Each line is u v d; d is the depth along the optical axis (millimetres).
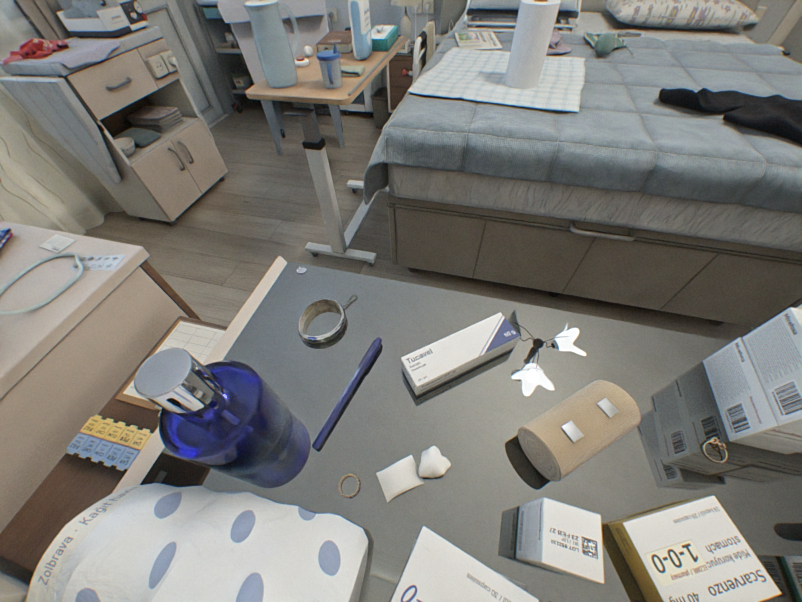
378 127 2671
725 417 317
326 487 295
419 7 2349
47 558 212
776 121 859
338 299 434
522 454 307
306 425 331
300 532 235
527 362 367
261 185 2204
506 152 949
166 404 210
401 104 1130
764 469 291
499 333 358
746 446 304
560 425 274
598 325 395
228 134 2728
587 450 266
